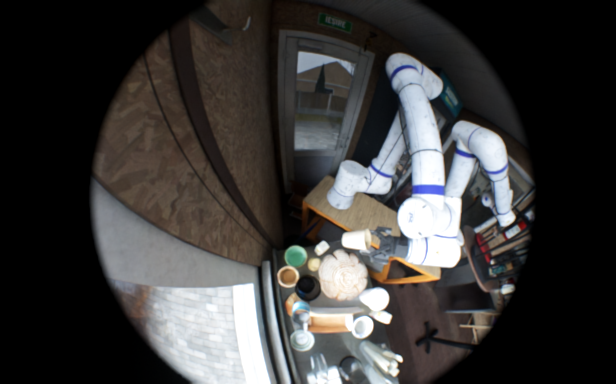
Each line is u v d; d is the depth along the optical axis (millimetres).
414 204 194
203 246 110
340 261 419
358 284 355
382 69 545
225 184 189
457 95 263
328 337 247
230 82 154
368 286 398
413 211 195
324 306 339
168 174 65
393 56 168
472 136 157
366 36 365
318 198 775
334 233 1237
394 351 419
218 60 87
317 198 774
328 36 390
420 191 197
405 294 913
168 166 64
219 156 165
